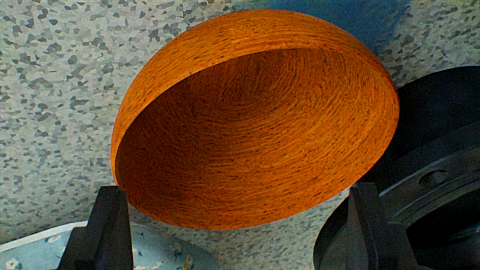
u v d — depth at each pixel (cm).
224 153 34.4
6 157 34.5
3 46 29.0
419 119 35.8
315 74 32.3
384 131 30.9
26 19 28.2
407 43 34.6
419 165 30.6
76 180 37.2
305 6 31.0
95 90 32.3
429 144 30.8
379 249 18.0
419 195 32.0
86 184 37.7
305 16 26.8
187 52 25.3
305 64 32.1
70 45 29.8
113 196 20.5
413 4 32.6
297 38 25.0
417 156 30.8
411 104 36.4
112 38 30.0
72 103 32.6
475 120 34.8
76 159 35.8
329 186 33.6
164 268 36.0
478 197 39.2
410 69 36.3
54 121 33.3
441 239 41.5
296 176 34.4
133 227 35.5
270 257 49.1
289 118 34.1
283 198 34.3
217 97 33.2
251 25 25.5
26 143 34.0
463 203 39.4
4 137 33.3
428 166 30.3
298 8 31.0
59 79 31.2
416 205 32.5
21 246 34.7
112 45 30.3
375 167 37.1
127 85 32.5
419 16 33.3
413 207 32.6
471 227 41.5
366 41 33.8
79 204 39.0
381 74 27.2
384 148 31.3
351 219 20.9
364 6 32.0
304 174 34.3
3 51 29.2
